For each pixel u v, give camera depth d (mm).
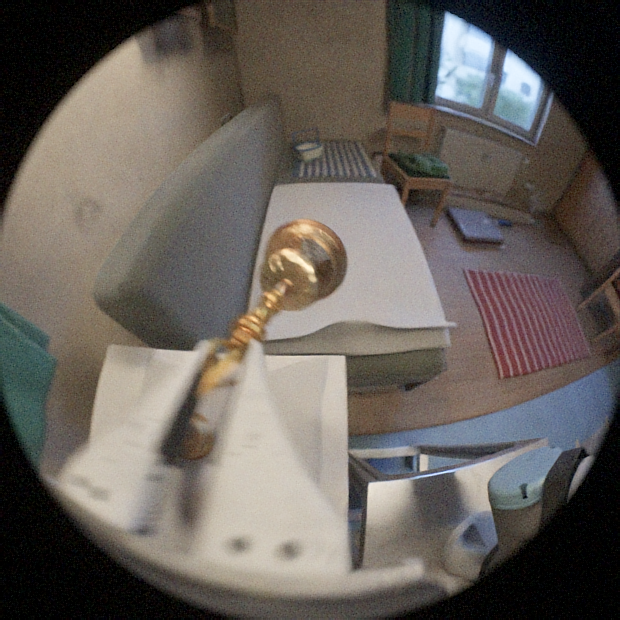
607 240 957
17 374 108
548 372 917
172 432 57
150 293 323
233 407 64
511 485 105
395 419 930
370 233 949
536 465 104
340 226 979
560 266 1391
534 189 1639
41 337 178
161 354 355
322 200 1099
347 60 1023
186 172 469
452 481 229
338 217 1015
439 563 151
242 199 769
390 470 810
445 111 1233
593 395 727
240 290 785
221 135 638
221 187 580
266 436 54
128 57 261
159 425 55
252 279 862
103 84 243
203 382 84
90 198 366
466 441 827
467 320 1172
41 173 193
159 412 59
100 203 406
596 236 1116
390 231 954
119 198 476
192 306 463
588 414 673
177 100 605
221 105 1004
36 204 206
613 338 890
